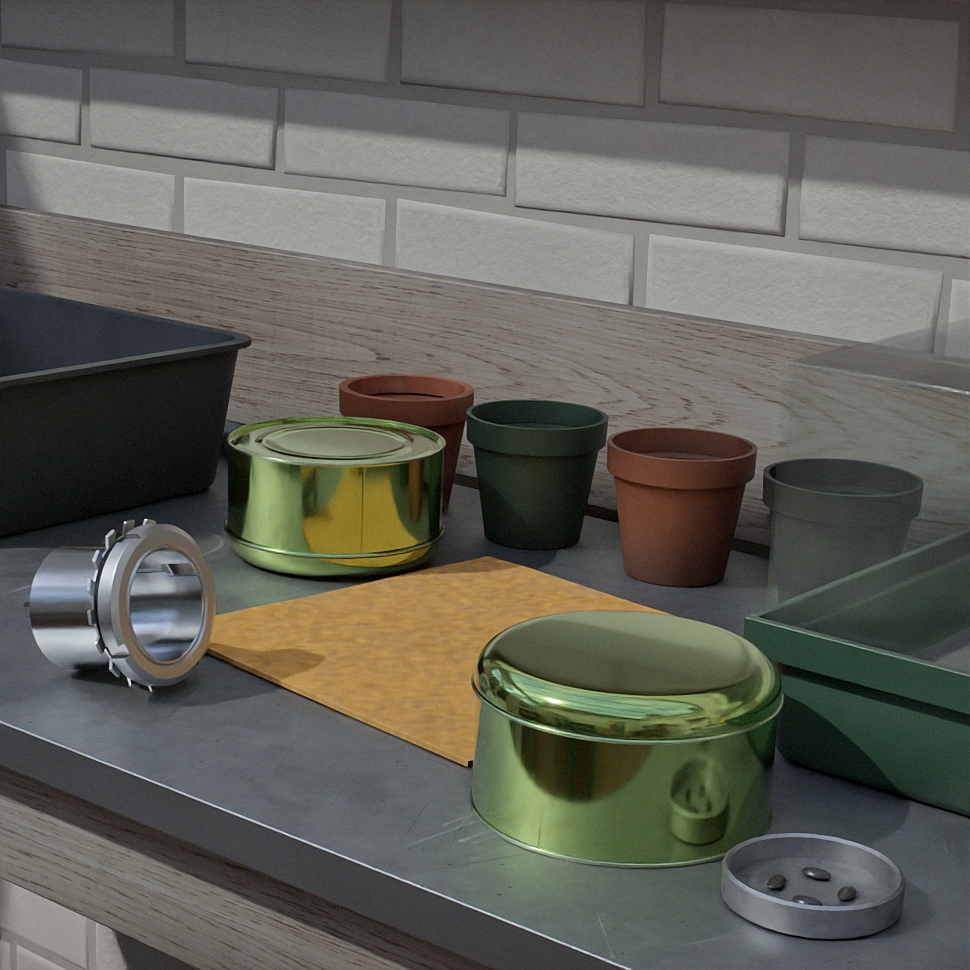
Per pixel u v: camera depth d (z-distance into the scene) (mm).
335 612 1172
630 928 811
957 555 1126
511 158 1468
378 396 1434
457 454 1400
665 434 1306
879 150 1284
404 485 1238
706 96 1356
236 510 1259
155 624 1078
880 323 1303
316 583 1236
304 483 1222
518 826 881
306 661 1089
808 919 805
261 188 1626
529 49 1439
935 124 1259
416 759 973
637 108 1394
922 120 1264
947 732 922
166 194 1694
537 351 1436
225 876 963
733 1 1335
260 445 1266
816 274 1326
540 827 874
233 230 1652
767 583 1271
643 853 864
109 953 1905
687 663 896
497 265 1487
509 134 1466
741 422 1341
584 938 802
